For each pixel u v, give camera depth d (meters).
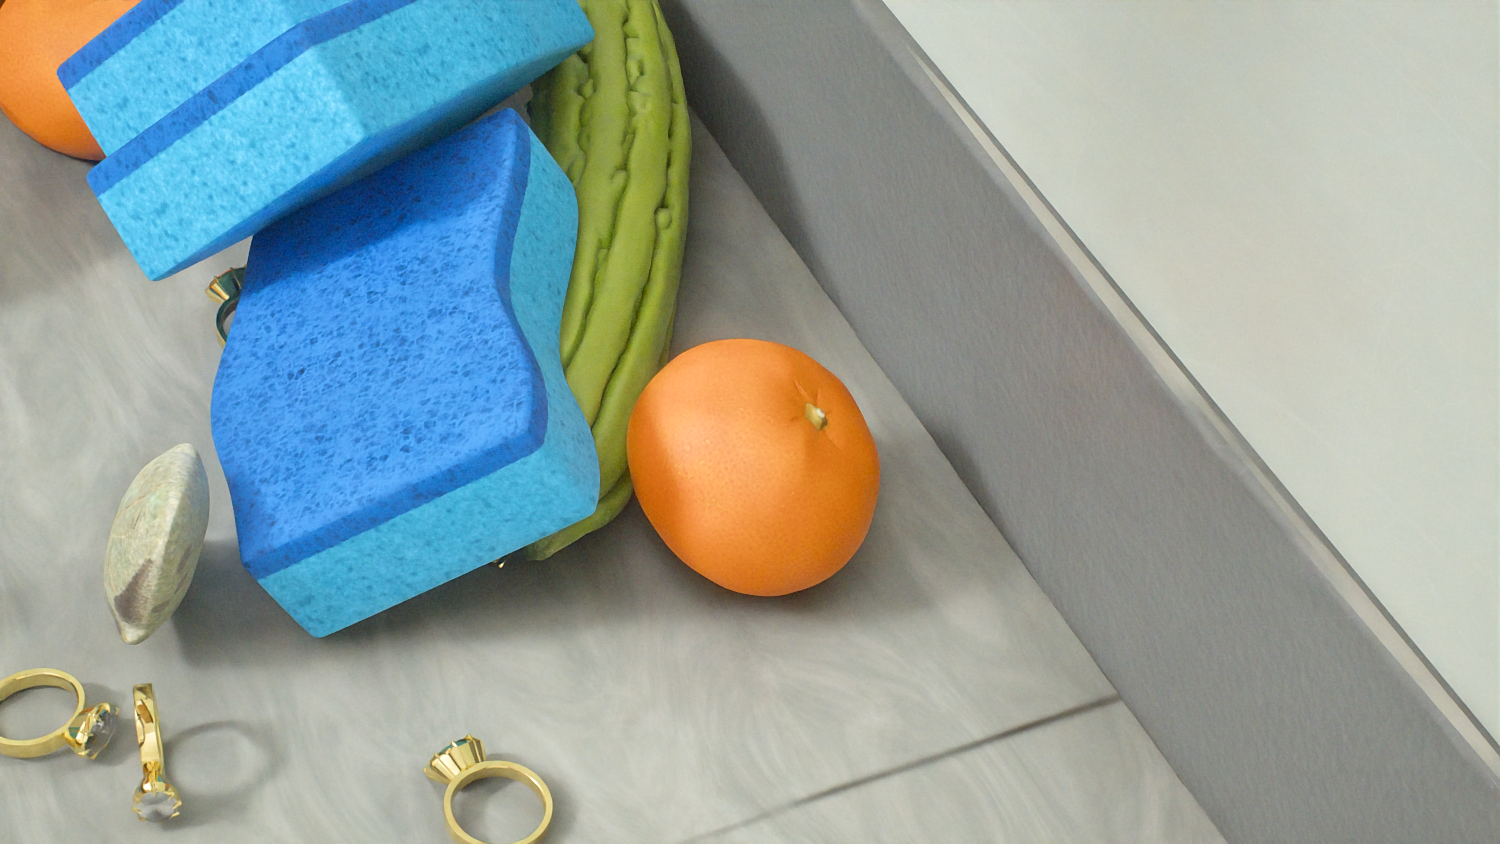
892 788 0.603
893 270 0.668
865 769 0.606
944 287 0.646
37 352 0.679
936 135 0.631
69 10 0.709
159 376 0.676
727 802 0.598
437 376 0.606
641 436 0.618
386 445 0.600
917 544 0.651
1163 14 0.548
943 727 0.614
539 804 0.595
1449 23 0.472
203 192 0.635
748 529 0.608
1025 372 0.622
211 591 0.631
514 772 0.595
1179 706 0.598
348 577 0.604
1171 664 0.597
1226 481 0.559
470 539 0.600
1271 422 0.551
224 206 0.634
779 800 0.599
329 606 0.609
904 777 0.605
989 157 0.616
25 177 0.722
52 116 0.707
